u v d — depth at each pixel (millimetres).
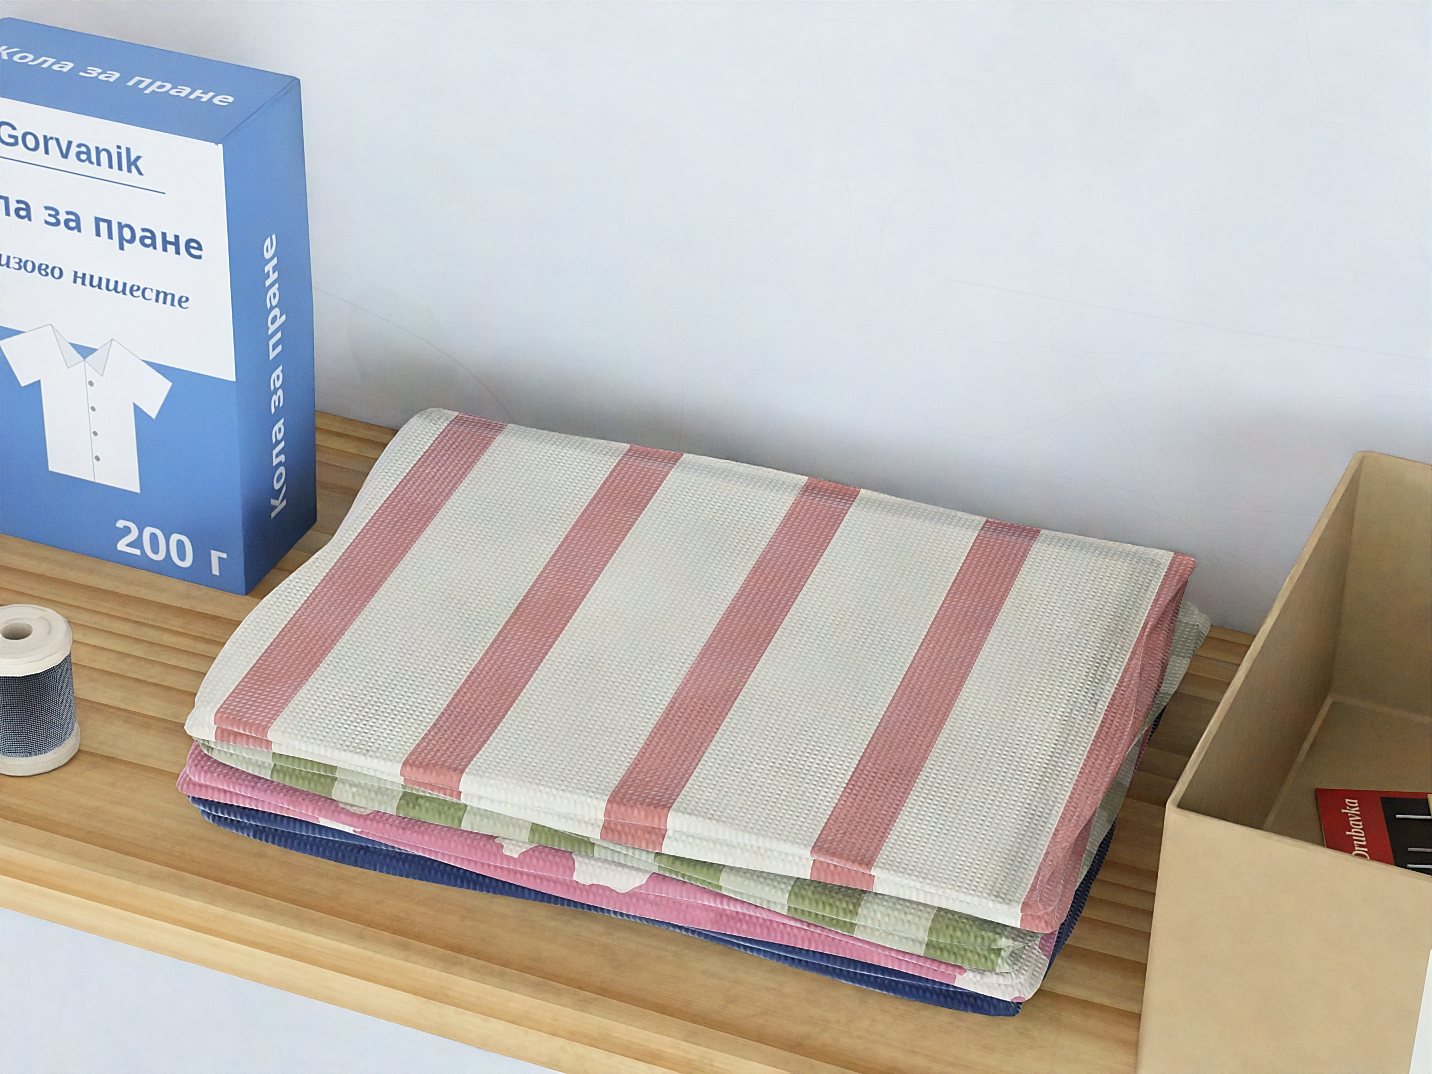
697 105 859
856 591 821
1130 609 817
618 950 761
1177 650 821
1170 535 868
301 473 885
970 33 821
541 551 830
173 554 873
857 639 804
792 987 753
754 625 807
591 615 808
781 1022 743
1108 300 842
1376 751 825
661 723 774
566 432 922
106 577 876
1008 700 785
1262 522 856
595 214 885
